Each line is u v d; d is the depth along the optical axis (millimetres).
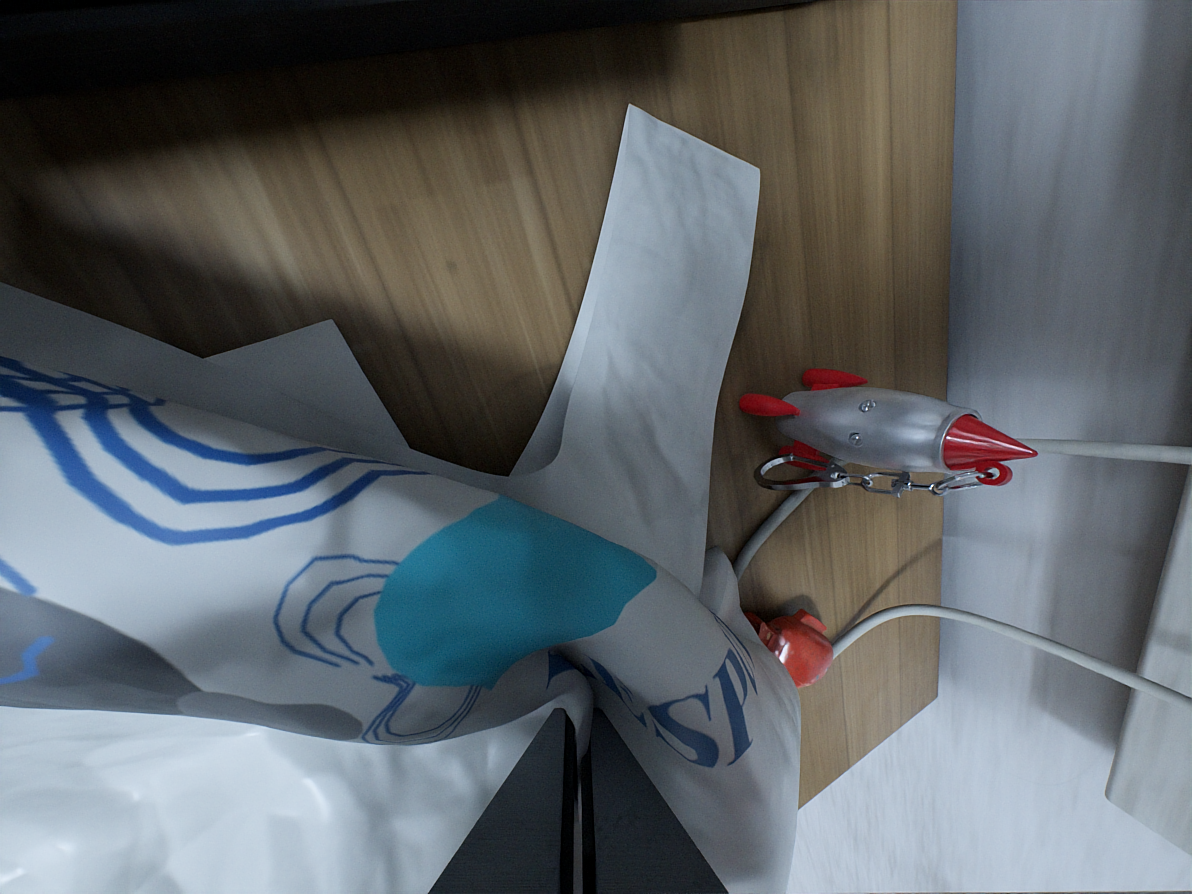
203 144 79
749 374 141
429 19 79
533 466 117
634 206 107
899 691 233
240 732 85
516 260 105
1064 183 140
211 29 67
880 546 193
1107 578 169
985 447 90
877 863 419
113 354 79
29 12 58
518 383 112
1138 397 143
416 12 76
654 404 126
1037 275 154
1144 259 131
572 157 104
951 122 148
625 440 119
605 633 57
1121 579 165
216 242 83
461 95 92
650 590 63
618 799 66
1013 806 249
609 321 115
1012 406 176
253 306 88
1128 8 117
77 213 75
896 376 169
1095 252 139
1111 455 118
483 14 82
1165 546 150
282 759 86
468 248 100
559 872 57
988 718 242
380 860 78
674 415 129
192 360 84
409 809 82
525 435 116
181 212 80
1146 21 115
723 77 114
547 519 61
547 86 98
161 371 82
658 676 63
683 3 98
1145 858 194
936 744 287
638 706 73
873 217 145
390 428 101
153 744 78
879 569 197
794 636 160
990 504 198
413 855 78
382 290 96
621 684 72
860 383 131
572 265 110
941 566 218
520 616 50
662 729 68
